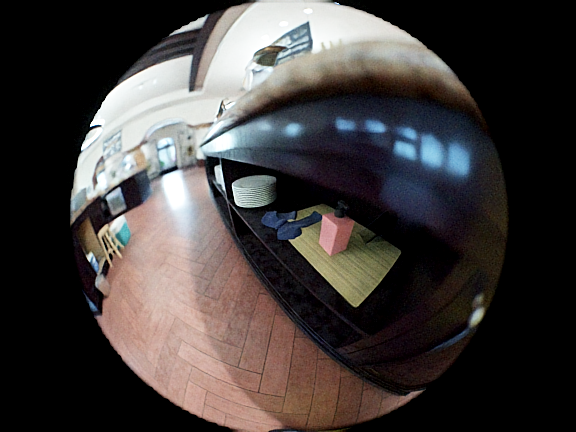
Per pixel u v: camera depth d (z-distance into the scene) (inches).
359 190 5.83
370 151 4.28
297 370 14.22
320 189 31.98
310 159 7.57
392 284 12.76
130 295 17.44
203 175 151.74
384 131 3.47
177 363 9.04
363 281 13.83
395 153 3.51
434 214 3.18
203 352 14.64
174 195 94.92
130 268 26.40
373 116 3.50
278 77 3.93
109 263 20.51
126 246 35.64
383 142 3.70
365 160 4.63
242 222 40.99
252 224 24.77
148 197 102.22
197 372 9.46
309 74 3.07
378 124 3.52
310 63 2.61
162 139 200.89
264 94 5.31
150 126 112.04
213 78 93.85
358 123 4.12
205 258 38.89
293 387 10.64
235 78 112.22
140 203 83.24
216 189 68.65
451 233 2.57
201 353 14.24
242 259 39.77
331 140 5.46
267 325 23.16
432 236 8.37
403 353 4.56
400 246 18.33
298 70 3.13
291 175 38.82
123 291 16.57
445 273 3.23
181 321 19.45
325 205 30.76
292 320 23.54
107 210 55.28
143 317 14.50
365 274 14.66
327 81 3.14
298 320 21.45
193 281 30.68
